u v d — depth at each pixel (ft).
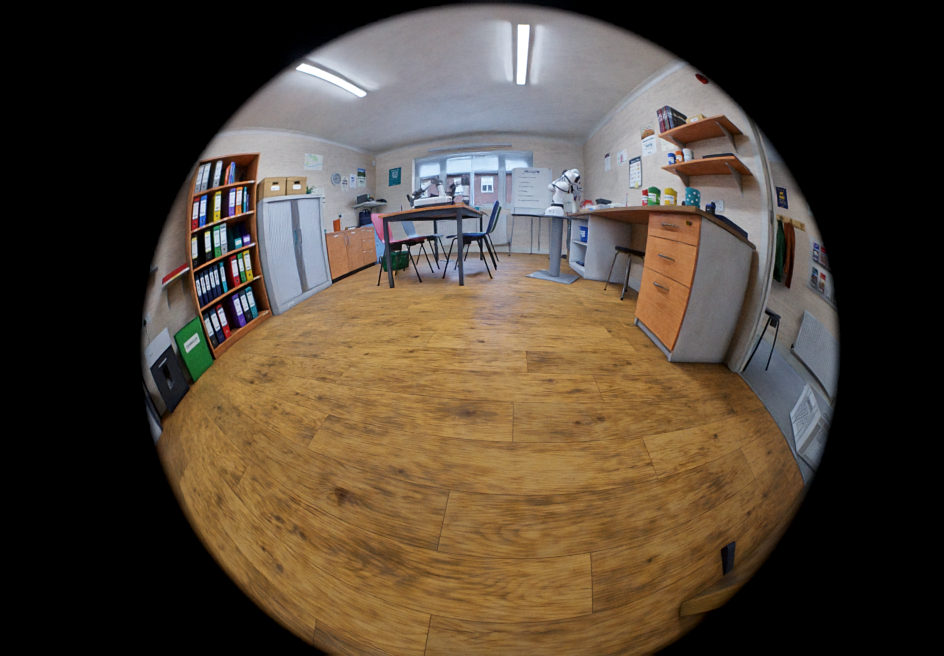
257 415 1.826
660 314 3.199
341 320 4.515
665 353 3.195
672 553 0.734
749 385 2.147
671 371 2.772
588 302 5.338
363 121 5.252
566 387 2.609
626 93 2.802
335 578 0.649
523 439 1.983
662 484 1.337
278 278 5.119
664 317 3.080
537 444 1.926
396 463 1.705
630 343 3.534
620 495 1.363
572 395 2.483
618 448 1.786
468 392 2.560
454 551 1.077
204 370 2.302
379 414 2.202
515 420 2.193
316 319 4.695
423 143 9.961
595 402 2.360
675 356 2.939
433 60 2.167
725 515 0.740
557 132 8.359
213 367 2.556
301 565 0.603
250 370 2.669
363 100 3.518
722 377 2.491
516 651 0.327
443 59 2.196
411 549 1.050
